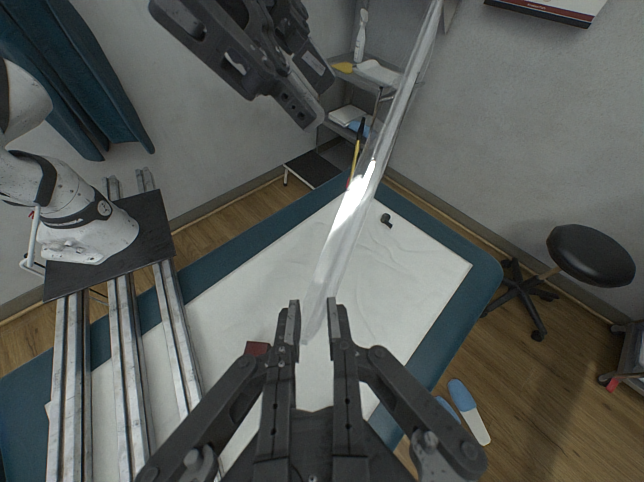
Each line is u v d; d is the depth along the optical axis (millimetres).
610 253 982
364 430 92
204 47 120
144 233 651
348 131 1608
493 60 1135
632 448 1060
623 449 1056
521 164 1286
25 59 680
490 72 1168
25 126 406
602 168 1071
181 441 90
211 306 593
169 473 82
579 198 1188
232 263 670
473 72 1216
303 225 761
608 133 1001
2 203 928
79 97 813
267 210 1737
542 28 973
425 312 620
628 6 811
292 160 1759
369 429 93
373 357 118
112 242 592
